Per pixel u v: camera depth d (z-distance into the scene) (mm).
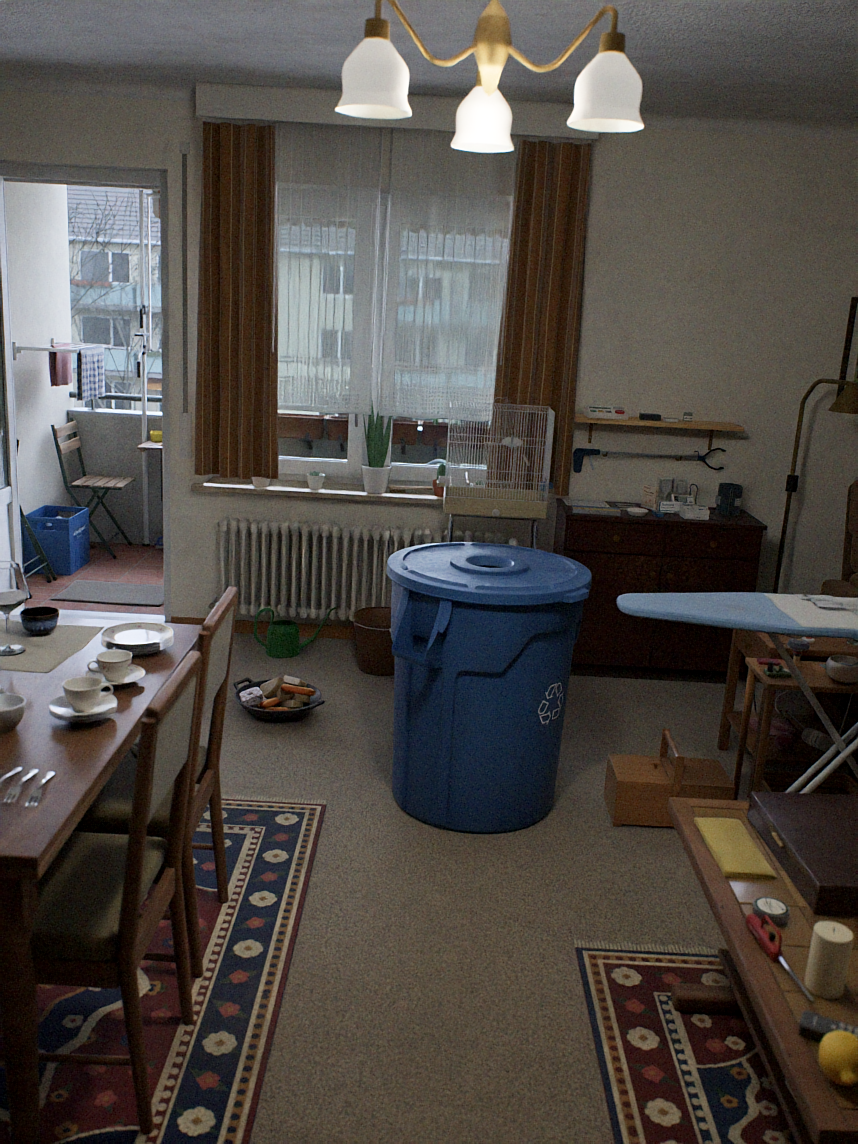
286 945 2806
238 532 5154
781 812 2441
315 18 3369
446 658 3290
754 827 2505
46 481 6514
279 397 4953
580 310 4770
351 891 3090
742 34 3263
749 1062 2464
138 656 2728
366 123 4557
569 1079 2386
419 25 3382
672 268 4867
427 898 3077
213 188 4656
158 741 1973
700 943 2932
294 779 3779
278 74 4278
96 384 6222
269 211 4644
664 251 4848
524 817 3493
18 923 1887
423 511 5180
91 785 2025
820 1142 1587
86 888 2178
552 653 3356
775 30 3195
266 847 3294
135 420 6826
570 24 3265
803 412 4826
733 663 4145
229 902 2987
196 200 4813
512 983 2713
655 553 4800
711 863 2333
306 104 4540
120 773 2696
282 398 4962
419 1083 2348
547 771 3519
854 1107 1630
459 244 4799
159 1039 2428
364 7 3207
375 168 4706
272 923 2900
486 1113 2272
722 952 2565
